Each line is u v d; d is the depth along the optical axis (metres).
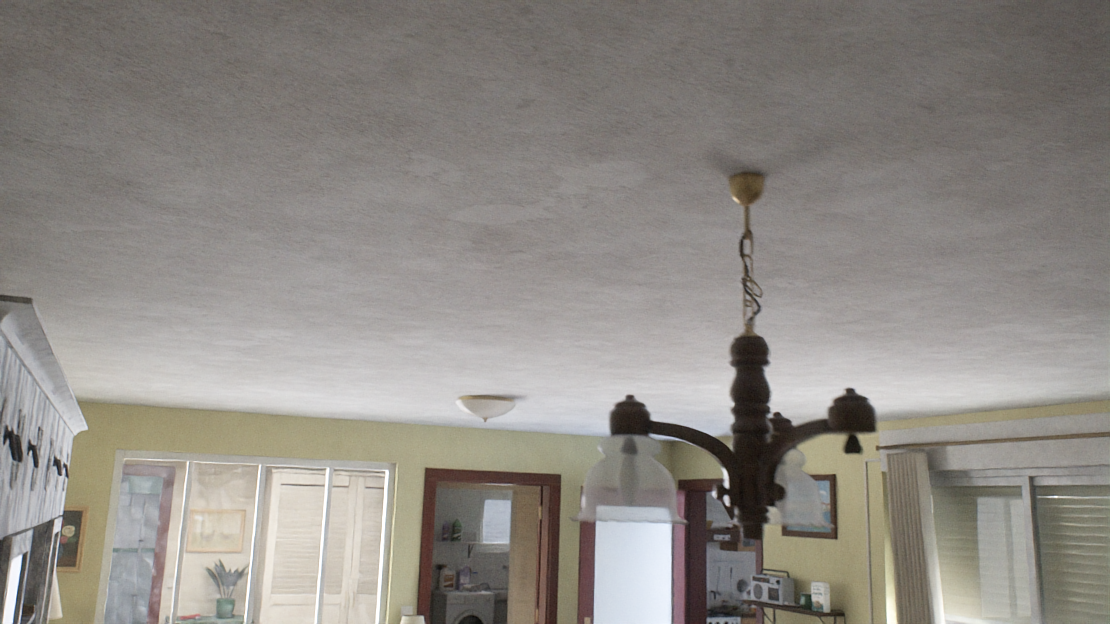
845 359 3.455
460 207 1.833
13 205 1.911
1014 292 2.369
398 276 2.407
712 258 2.142
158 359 4.011
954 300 2.475
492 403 4.944
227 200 1.835
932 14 1.079
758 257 2.121
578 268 2.269
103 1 1.108
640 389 4.495
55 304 2.906
